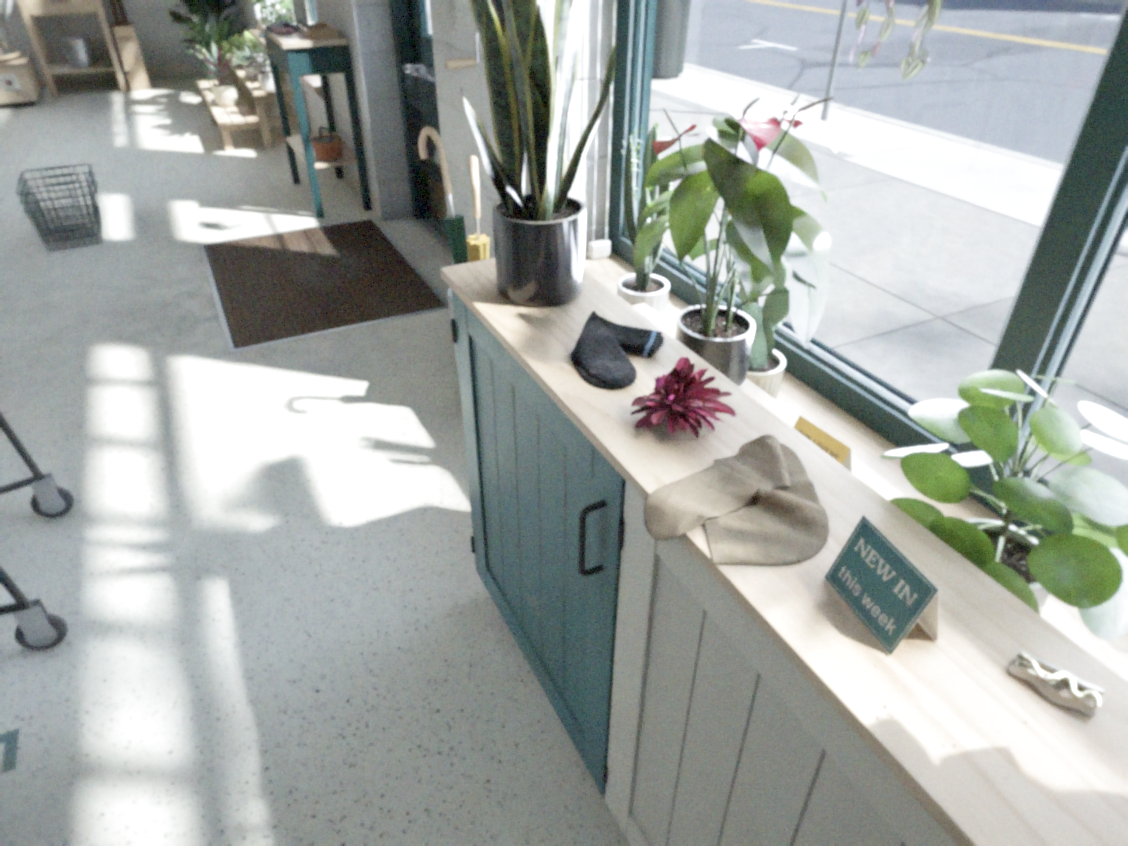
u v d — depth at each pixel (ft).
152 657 5.547
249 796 4.683
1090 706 2.012
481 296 4.179
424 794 4.697
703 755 3.097
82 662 5.508
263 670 5.455
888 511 2.699
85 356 9.246
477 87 7.822
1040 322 3.753
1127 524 2.357
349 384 8.722
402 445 7.737
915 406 2.755
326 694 5.291
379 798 4.675
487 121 7.814
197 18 21.247
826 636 2.235
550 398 3.556
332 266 11.559
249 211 13.651
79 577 6.205
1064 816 1.794
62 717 5.135
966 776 1.876
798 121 3.594
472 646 5.638
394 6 11.415
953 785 1.857
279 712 5.172
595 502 3.271
